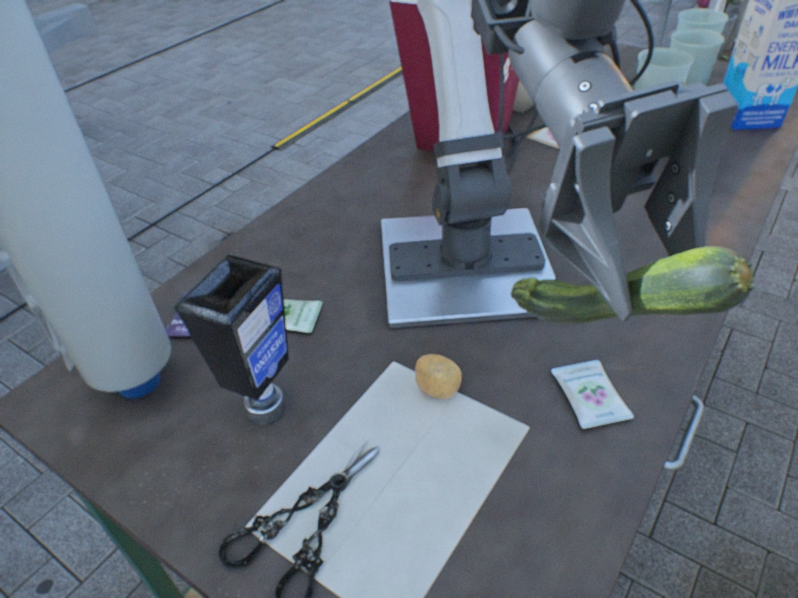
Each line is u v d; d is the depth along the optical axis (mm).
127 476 599
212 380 686
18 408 670
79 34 2905
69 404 671
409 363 691
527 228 849
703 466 1469
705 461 1479
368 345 715
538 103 418
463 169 695
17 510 1472
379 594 503
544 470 581
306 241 873
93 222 519
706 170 367
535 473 579
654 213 419
